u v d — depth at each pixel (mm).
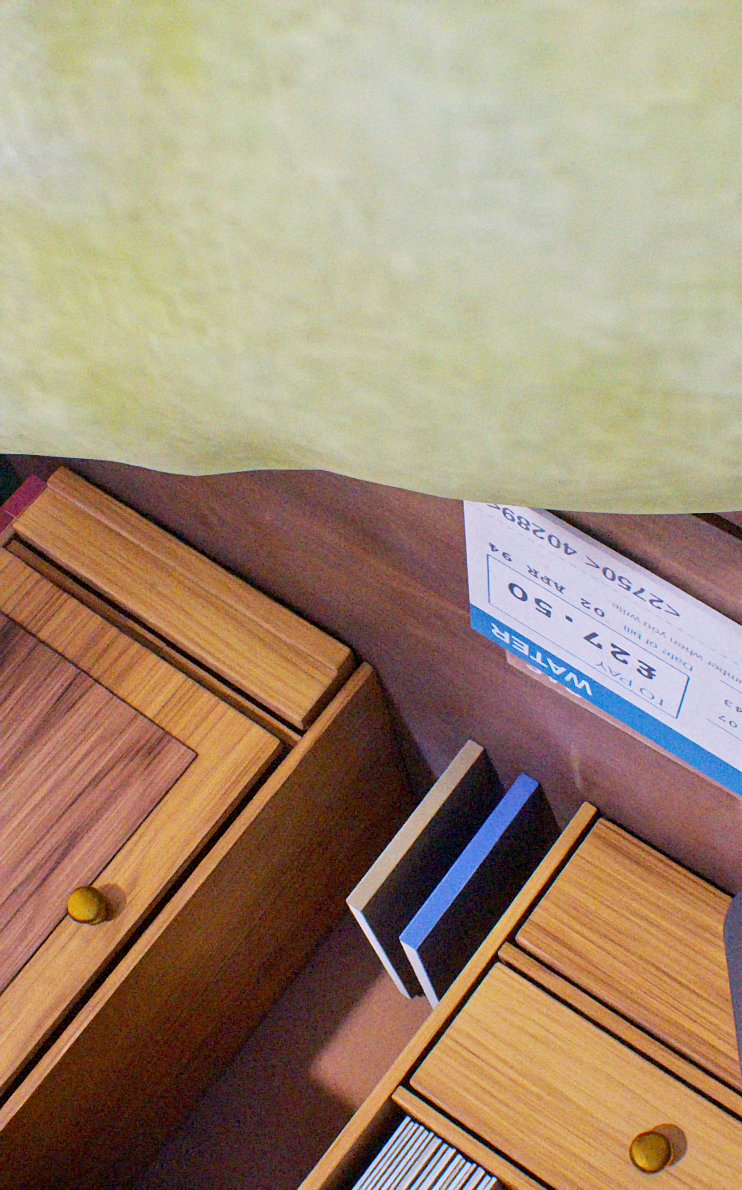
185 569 587
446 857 595
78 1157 572
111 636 579
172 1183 655
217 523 552
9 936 517
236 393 148
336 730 567
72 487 616
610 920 503
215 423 158
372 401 140
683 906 502
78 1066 522
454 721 558
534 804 561
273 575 559
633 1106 469
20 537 622
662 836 506
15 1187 531
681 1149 459
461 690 521
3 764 553
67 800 542
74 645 579
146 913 522
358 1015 686
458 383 134
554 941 502
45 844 534
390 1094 484
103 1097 561
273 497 484
